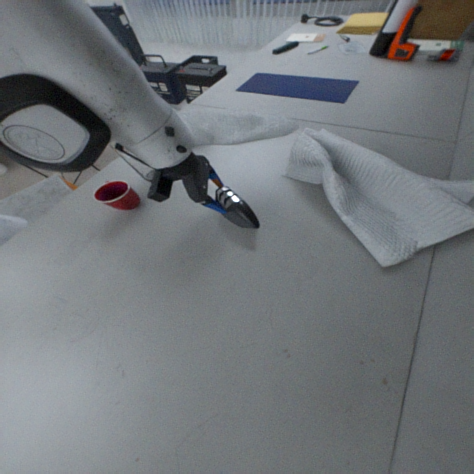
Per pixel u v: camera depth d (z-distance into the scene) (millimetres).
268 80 690
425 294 294
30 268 383
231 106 627
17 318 333
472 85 538
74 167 188
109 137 178
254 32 2054
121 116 168
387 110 537
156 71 1041
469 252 268
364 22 832
